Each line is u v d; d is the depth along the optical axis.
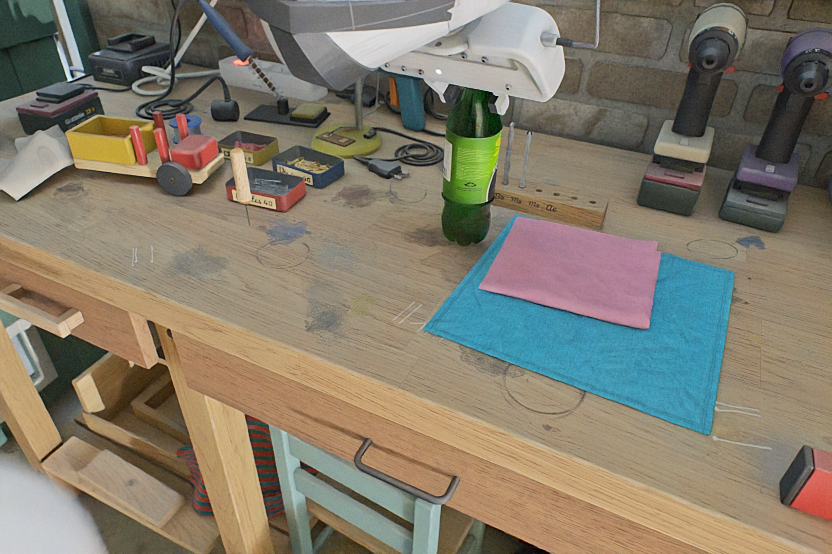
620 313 0.605
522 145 0.980
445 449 0.564
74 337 1.679
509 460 0.514
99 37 1.418
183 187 0.810
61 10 2.623
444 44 0.533
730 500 0.448
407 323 0.609
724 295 0.653
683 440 0.493
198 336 0.644
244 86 1.188
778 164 0.767
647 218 0.792
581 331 0.600
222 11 1.214
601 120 0.980
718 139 0.913
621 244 0.730
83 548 0.081
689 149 0.764
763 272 0.693
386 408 0.556
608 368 0.557
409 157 0.917
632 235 0.756
